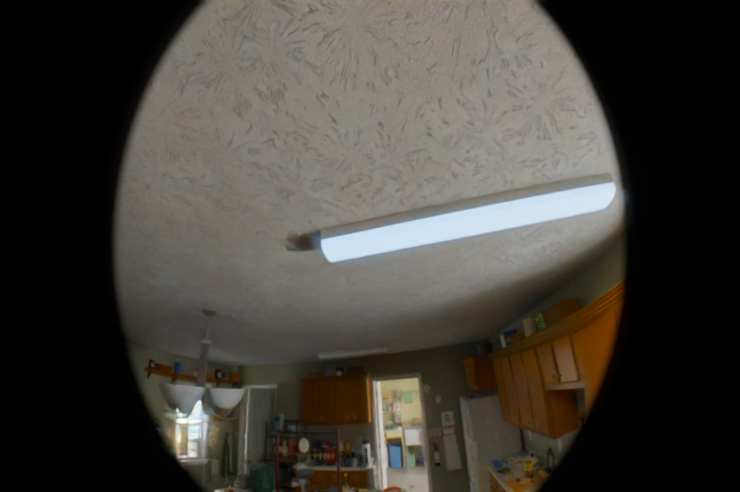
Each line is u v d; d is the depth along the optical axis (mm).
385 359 4732
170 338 2568
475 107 550
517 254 1285
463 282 1583
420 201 837
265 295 1491
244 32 384
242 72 442
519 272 1531
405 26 406
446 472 3773
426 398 4308
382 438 4767
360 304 1806
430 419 4159
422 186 773
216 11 342
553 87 500
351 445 4268
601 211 972
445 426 4060
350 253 938
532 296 2118
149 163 577
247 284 1326
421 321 2487
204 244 947
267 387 5006
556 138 629
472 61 461
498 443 3038
